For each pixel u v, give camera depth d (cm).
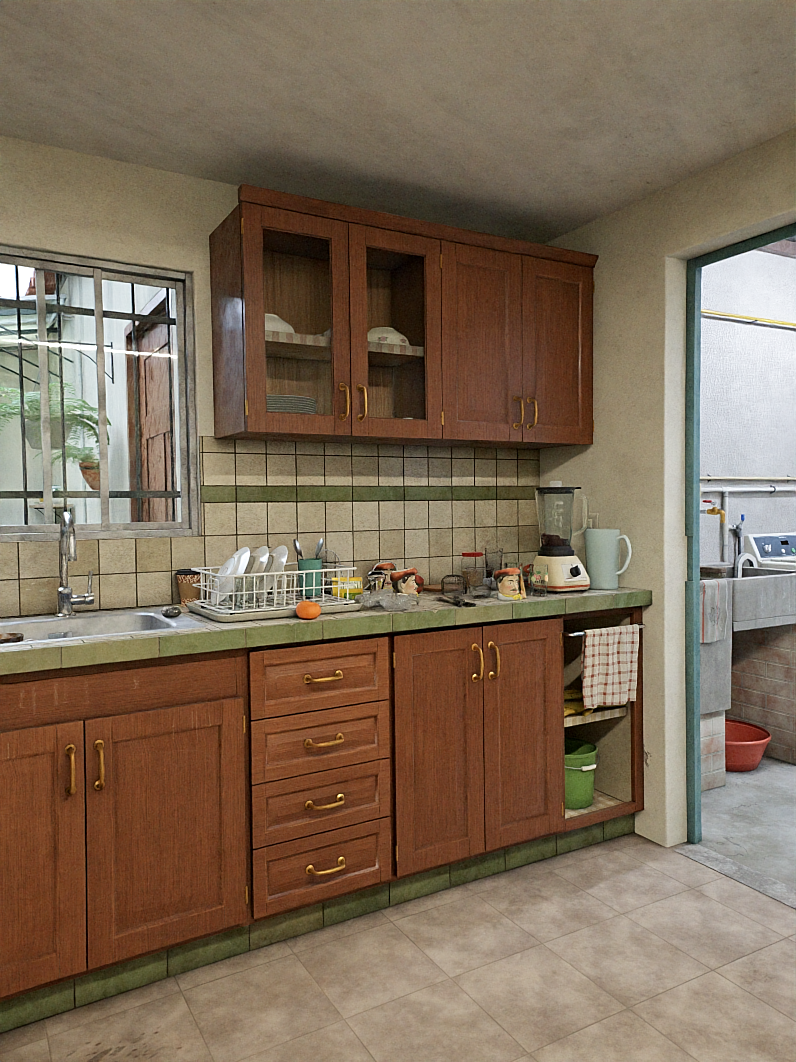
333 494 276.1
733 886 245.2
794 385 431.1
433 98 204.4
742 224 239.9
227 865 201.1
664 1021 183.0
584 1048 174.1
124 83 196.5
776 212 230.4
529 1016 184.5
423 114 212.4
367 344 245.7
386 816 225.1
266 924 213.9
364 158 238.2
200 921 198.0
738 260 405.2
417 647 228.2
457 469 302.6
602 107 210.9
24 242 226.5
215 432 253.0
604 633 260.5
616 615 282.6
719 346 400.0
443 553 300.3
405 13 170.0
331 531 276.3
